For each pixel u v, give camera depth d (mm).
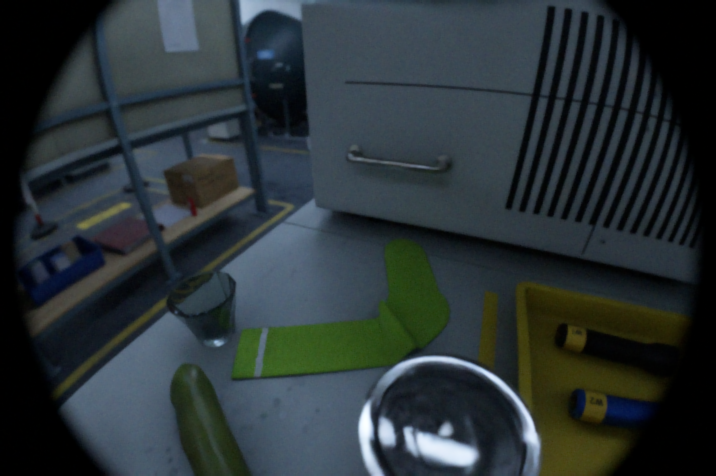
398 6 327
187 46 1397
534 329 316
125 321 1351
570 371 269
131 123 1246
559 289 317
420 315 339
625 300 354
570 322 319
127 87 1183
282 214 2297
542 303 324
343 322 331
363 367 283
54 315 1091
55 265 1240
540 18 280
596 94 294
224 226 2142
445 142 387
